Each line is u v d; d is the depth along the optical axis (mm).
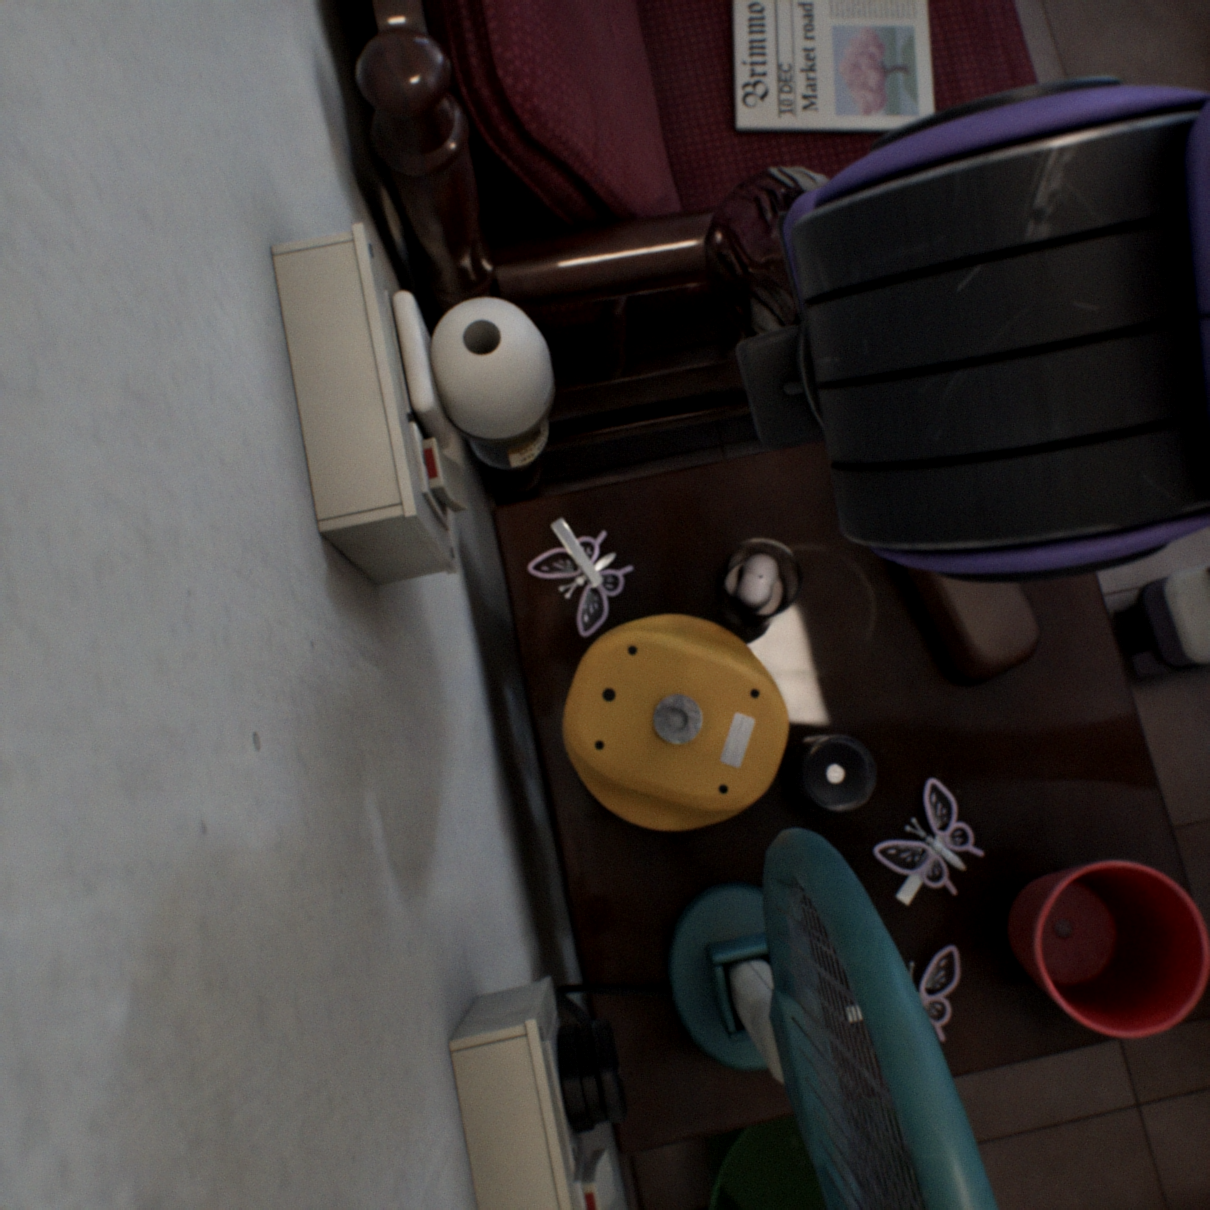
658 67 1050
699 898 764
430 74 577
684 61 1051
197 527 238
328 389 365
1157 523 179
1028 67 1062
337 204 563
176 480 231
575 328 1042
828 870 344
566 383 1059
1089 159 161
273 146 420
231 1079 194
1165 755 1391
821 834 783
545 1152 388
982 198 165
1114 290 165
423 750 475
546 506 825
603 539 821
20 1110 130
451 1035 404
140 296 232
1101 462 170
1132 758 794
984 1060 756
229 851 216
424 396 391
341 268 373
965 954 769
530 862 886
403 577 442
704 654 726
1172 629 1242
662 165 949
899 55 1044
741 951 696
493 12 694
